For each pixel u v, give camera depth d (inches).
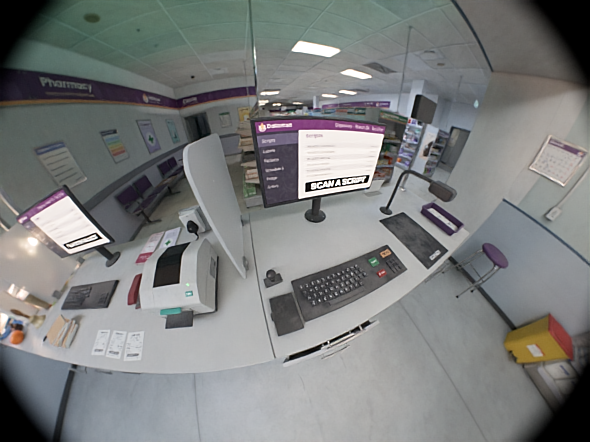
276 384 25.77
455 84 74.25
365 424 15.25
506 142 18.79
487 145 25.68
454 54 37.01
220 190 13.83
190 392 20.92
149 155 93.81
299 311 13.90
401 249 19.44
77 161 30.26
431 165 131.91
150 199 78.01
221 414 17.97
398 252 19.06
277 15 42.20
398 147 100.19
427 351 25.90
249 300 14.91
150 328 10.64
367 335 34.62
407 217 25.58
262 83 199.77
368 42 62.41
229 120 186.42
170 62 65.97
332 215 26.89
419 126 116.40
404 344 29.81
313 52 91.76
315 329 12.29
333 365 29.16
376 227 23.78
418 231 22.15
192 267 12.04
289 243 21.78
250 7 28.08
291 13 40.86
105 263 16.49
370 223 24.70
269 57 101.47
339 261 18.81
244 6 32.21
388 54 72.09
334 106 384.79
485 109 21.29
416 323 33.88
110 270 15.76
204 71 106.12
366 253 18.68
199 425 14.44
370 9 30.22
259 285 16.59
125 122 60.74
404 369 24.10
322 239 22.18
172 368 8.05
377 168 122.35
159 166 107.13
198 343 10.59
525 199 16.75
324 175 18.26
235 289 15.94
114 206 56.08
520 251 19.07
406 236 21.43
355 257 19.13
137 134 75.78
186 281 11.11
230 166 171.24
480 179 31.98
